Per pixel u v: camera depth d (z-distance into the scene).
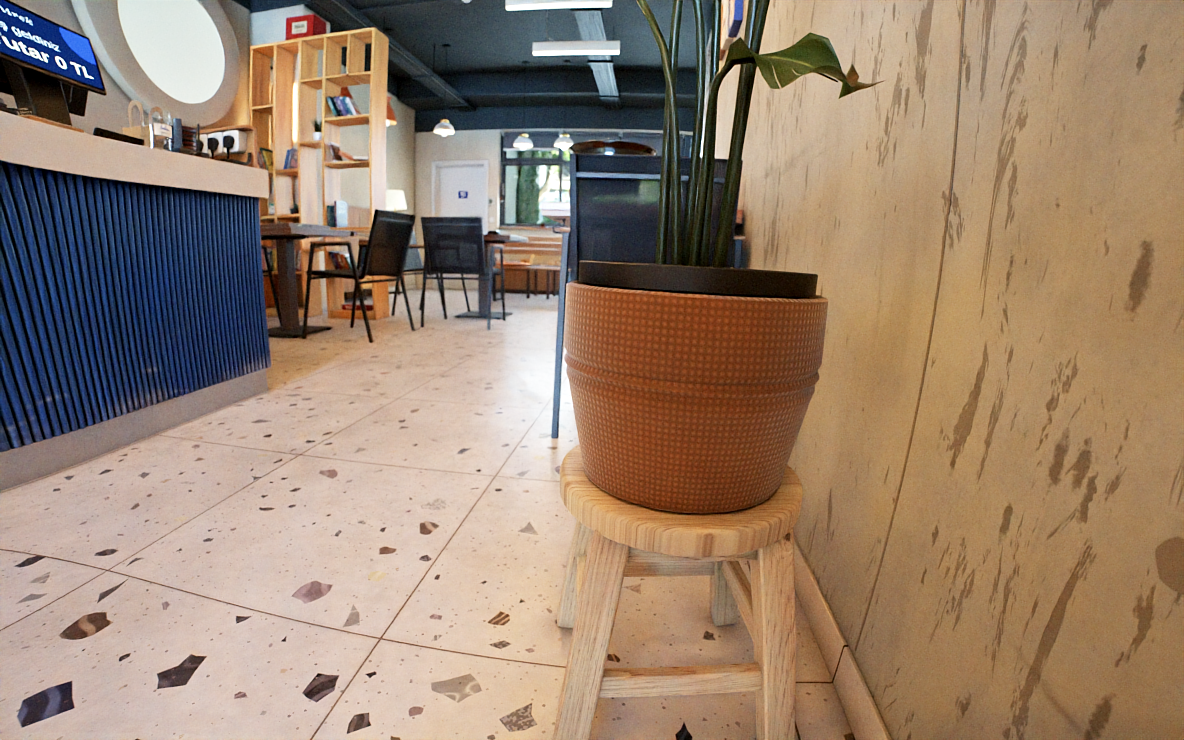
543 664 0.658
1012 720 0.303
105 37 2.580
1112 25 0.254
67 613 0.615
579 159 1.305
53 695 0.493
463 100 6.630
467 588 0.812
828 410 0.774
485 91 6.578
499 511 1.080
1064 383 0.298
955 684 0.377
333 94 3.774
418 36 5.243
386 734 0.520
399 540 0.938
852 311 0.697
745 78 0.391
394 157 6.851
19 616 0.602
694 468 0.424
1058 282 0.306
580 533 0.658
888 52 0.564
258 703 0.529
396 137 6.829
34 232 0.961
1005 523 0.348
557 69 6.415
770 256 1.216
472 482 1.213
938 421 0.461
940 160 0.462
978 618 0.364
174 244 1.359
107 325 1.156
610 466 0.463
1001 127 0.362
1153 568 0.221
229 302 1.629
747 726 0.561
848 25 0.691
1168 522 0.216
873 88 0.616
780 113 1.134
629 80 6.391
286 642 0.640
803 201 0.949
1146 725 0.216
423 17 4.767
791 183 1.038
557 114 7.132
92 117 2.639
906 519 0.506
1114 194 0.256
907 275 0.537
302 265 4.037
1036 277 0.329
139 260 1.239
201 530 0.886
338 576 0.807
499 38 5.393
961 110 0.419
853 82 0.285
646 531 0.430
